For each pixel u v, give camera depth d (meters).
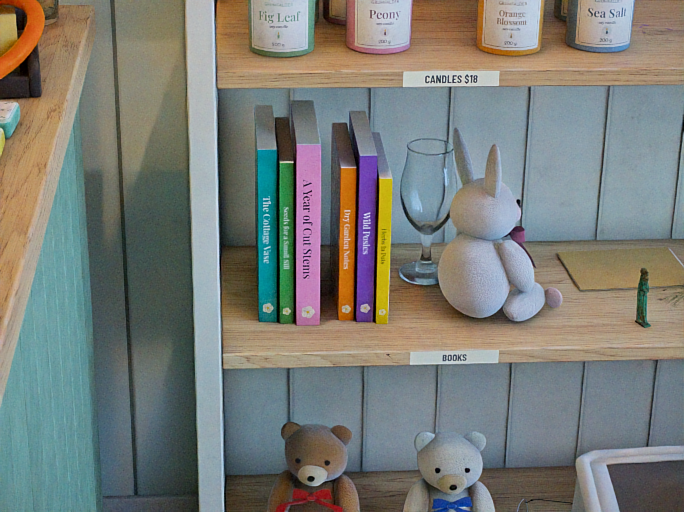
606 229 2.214
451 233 2.198
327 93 2.098
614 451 0.968
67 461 1.653
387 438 2.331
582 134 2.150
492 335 1.940
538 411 2.331
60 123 1.452
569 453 2.367
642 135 2.158
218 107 2.109
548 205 2.191
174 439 2.321
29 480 1.344
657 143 2.164
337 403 2.300
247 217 2.164
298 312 1.947
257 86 1.745
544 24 1.929
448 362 1.911
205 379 1.892
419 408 2.314
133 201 2.157
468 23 1.928
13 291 1.122
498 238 1.930
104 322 2.231
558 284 2.079
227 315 1.980
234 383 2.273
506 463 2.362
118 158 2.131
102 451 2.320
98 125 2.107
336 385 2.287
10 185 1.307
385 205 1.896
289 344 1.910
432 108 2.118
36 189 1.300
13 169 1.341
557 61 1.788
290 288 1.939
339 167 1.901
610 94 2.125
